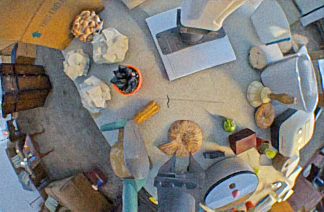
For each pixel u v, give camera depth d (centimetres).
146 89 34.2
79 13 27.0
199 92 31.3
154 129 35.8
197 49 28.0
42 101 138.9
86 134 135.6
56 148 161.7
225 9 7.1
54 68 131.8
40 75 115.2
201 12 9.1
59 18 23.2
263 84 26.3
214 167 31.5
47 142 167.5
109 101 37.3
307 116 14.5
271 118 24.8
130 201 21.2
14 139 156.4
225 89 29.6
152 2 28.8
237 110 29.7
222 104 30.5
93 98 29.7
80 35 28.2
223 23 25.9
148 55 32.3
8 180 109.9
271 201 25.1
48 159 182.0
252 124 29.1
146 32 31.2
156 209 138.6
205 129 32.7
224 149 32.4
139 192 136.4
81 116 132.3
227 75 28.8
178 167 36.5
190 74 31.0
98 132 130.9
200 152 34.1
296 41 58.2
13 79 73.3
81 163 150.4
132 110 36.2
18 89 79.4
